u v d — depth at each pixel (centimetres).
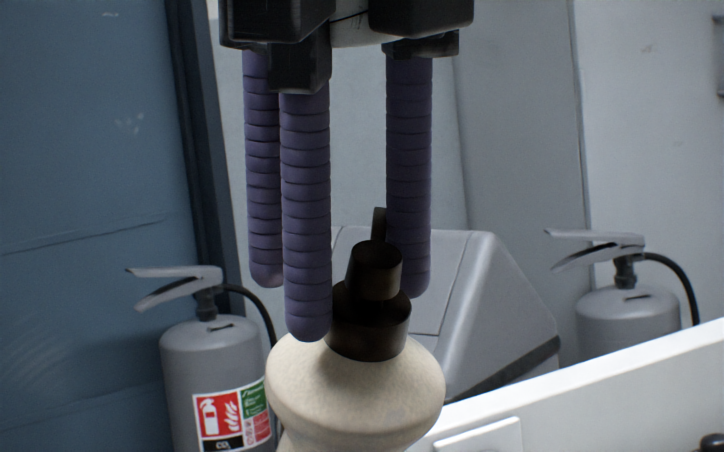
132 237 302.3
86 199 296.0
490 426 120.6
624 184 298.2
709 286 314.2
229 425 287.1
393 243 54.8
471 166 327.2
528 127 306.3
